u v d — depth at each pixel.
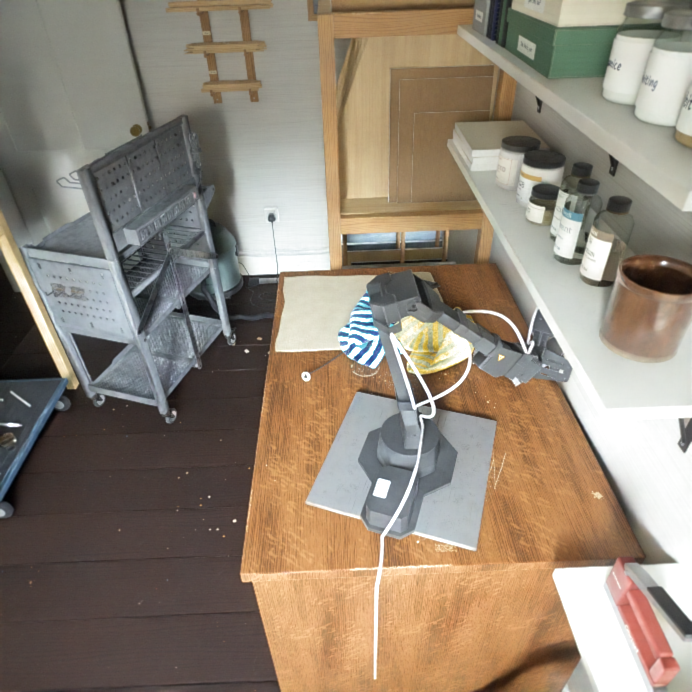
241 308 3.265
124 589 1.879
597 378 0.755
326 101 1.591
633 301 0.736
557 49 0.883
